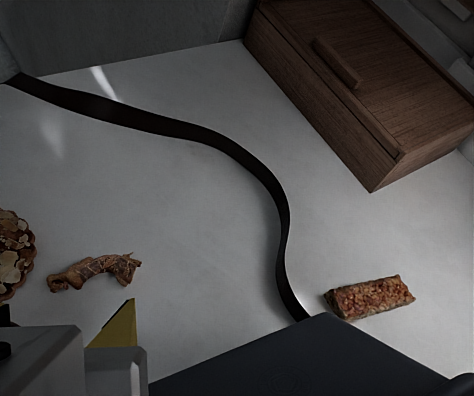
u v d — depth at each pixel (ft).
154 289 1.276
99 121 1.562
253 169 1.603
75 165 1.433
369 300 1.403
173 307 1.262
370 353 0.968
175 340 1.212
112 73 1.710
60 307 1.176
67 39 3.683
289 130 1.811
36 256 1.234
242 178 1.599
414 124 1.675
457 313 1.531
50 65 4.364
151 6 2.384
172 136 1.609
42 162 1.406
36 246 1.250
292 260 1.463
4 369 0.239
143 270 1.299
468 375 0.826
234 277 1.369
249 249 1.440
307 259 1.482
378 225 1.657
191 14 2.106
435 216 1.769
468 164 2.019
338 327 1.074
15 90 1.534
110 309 1.210
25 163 1.387
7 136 1.423
